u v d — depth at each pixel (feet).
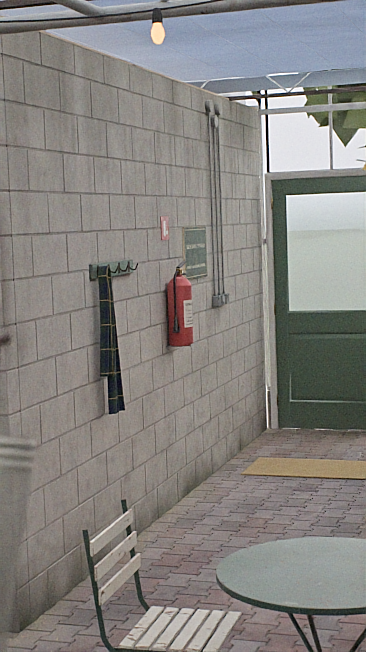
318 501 23.028
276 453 27.869
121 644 11.499
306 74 27.380
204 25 19.935
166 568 18.942
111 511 19.696
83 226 18.546
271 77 27.704
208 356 25.619
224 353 26.932
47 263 17.173
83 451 18.491
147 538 20.772
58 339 17.552
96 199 19.105
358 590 10.619
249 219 29.378
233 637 15.748
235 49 22.980
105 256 19.491
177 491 23.327
